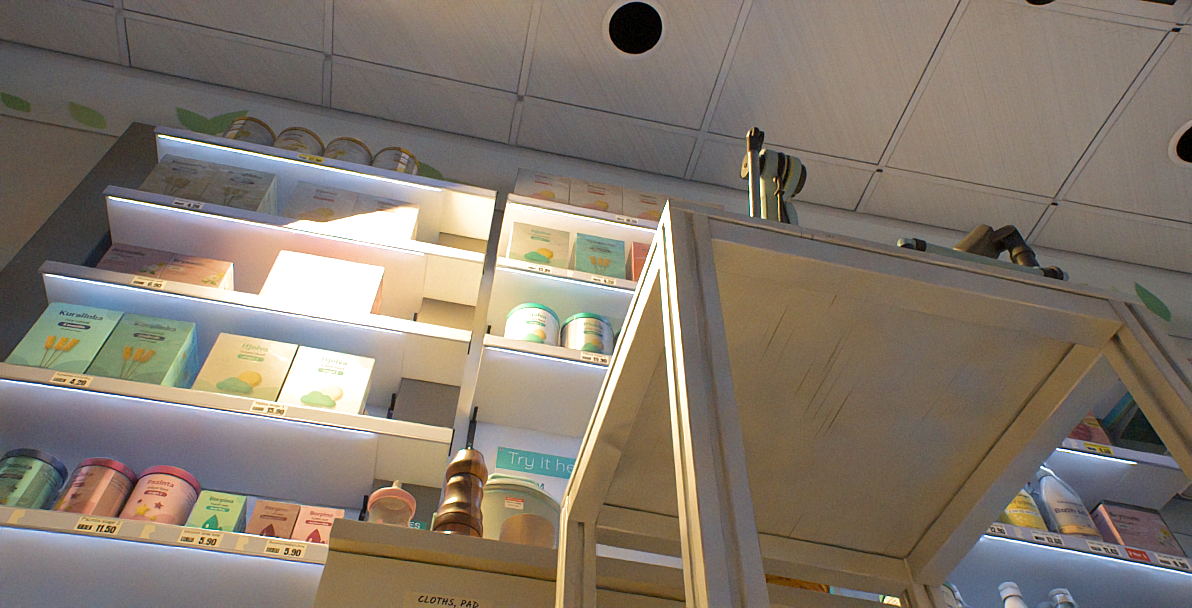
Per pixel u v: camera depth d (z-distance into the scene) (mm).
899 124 3005
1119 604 1922
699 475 621
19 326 1887
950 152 3067
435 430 1689
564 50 2877
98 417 1671
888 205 3204
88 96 2781
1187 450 810
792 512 1167
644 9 2781
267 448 1714
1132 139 3023
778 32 2822
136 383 1639
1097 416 2375
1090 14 2767
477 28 2842
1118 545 1834
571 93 2969
